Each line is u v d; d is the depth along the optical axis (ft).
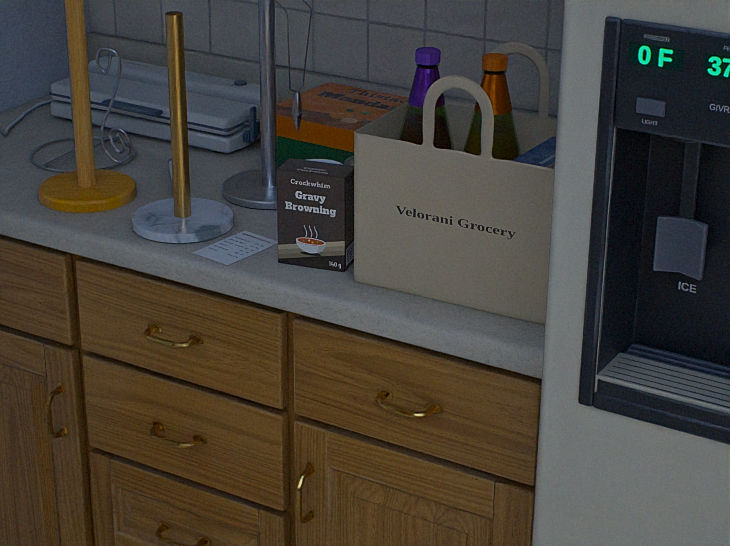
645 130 5.194
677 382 5.599
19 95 9.277
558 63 8.102
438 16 8.376
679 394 5.515
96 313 7.632
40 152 8.498
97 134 8.789
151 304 7.415
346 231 6.961
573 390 5.726
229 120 8.390
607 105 5.234
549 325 5.684
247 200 7.730
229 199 7.807
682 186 5.489
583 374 5.655
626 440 5.681
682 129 5.124
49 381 7.987
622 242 5.580
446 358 6.633
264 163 7.851
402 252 6.755
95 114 8.840
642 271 5.805
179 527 7.867
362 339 6.818
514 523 6.731
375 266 6.853
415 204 6.635
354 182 6.752
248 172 8.089
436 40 8.434
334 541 7.358
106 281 7.519
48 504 8.367
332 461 7.160
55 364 7.918
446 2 8.321
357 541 7.260
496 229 6.482
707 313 5.725
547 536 6.022
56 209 7.696
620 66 5.161
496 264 6.542
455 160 6.461
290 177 6.925
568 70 5.287
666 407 5.529
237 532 7.689
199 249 7.258
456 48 8.387
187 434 7.594
